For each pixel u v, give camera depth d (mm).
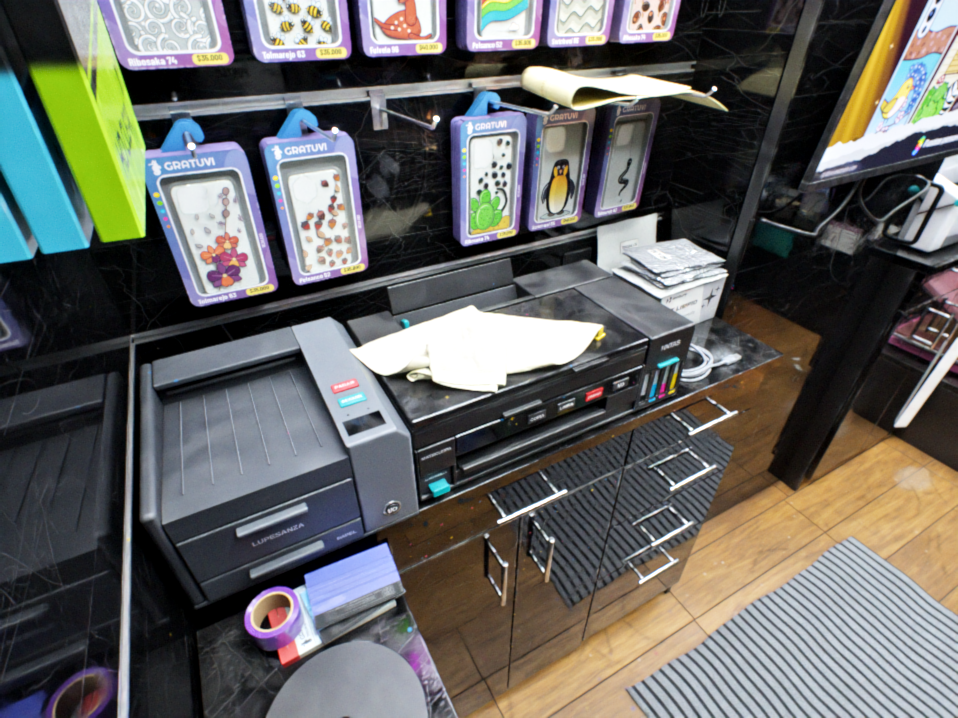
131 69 579
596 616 1247
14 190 100
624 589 1243
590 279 891
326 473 544
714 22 900
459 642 960
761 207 933
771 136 870
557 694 1275
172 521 481
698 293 993
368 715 483
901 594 1474
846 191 1044
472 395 633
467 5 665
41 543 312
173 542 494
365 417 575
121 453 518
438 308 832
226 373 677
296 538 568
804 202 992
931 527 1666
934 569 1544
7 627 255
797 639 1374
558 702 1261
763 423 1474
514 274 1007
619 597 1256
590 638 1386
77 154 101
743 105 896
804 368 1411
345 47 631
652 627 1409
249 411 631
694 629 1404
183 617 550
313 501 552
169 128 623
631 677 1306
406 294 803
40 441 352
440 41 679
